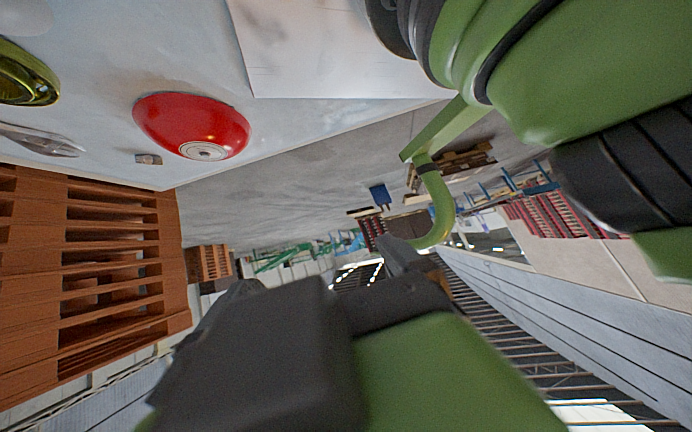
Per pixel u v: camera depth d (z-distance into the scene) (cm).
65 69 20.4
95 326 122.7
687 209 8.0
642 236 9.6
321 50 22.6
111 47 19.4
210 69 23.5
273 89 26.5
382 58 25.2
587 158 9.7
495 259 1439.6
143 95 24.9
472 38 11.2
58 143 28.3
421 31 13.3
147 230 129.8
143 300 109.4
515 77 11.0
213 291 789.2
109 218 133.2
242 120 31.0
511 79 11.2
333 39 21.7
